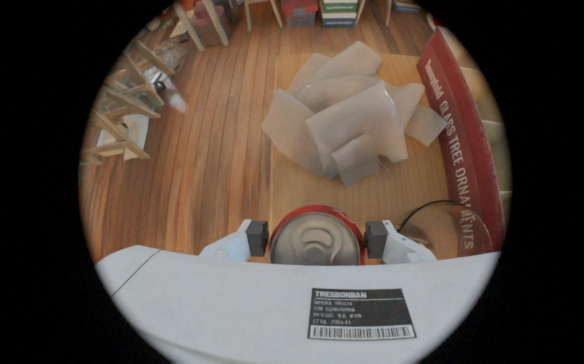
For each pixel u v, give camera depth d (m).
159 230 0.990
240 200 0.988
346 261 0.099
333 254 0.101
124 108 1.007
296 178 0.238
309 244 0.104
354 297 0.053
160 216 1.011
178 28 1.519
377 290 0.055
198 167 1.062
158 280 0.059
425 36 1.190
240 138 1.080
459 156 0.189
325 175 0.235
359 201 0.224
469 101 0.162
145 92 1.100
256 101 1.137
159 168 1.093
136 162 1.130
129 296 0.051
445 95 0.204
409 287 0.054
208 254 0.086
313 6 1.102
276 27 1.326
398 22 1.250
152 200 1.042
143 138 1.145
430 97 0.240
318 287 0.059
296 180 0.237
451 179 0.206
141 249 0.076
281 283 0.061
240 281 0.062
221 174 1.035
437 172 0.222
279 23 1.268
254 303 0.053
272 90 1.147
